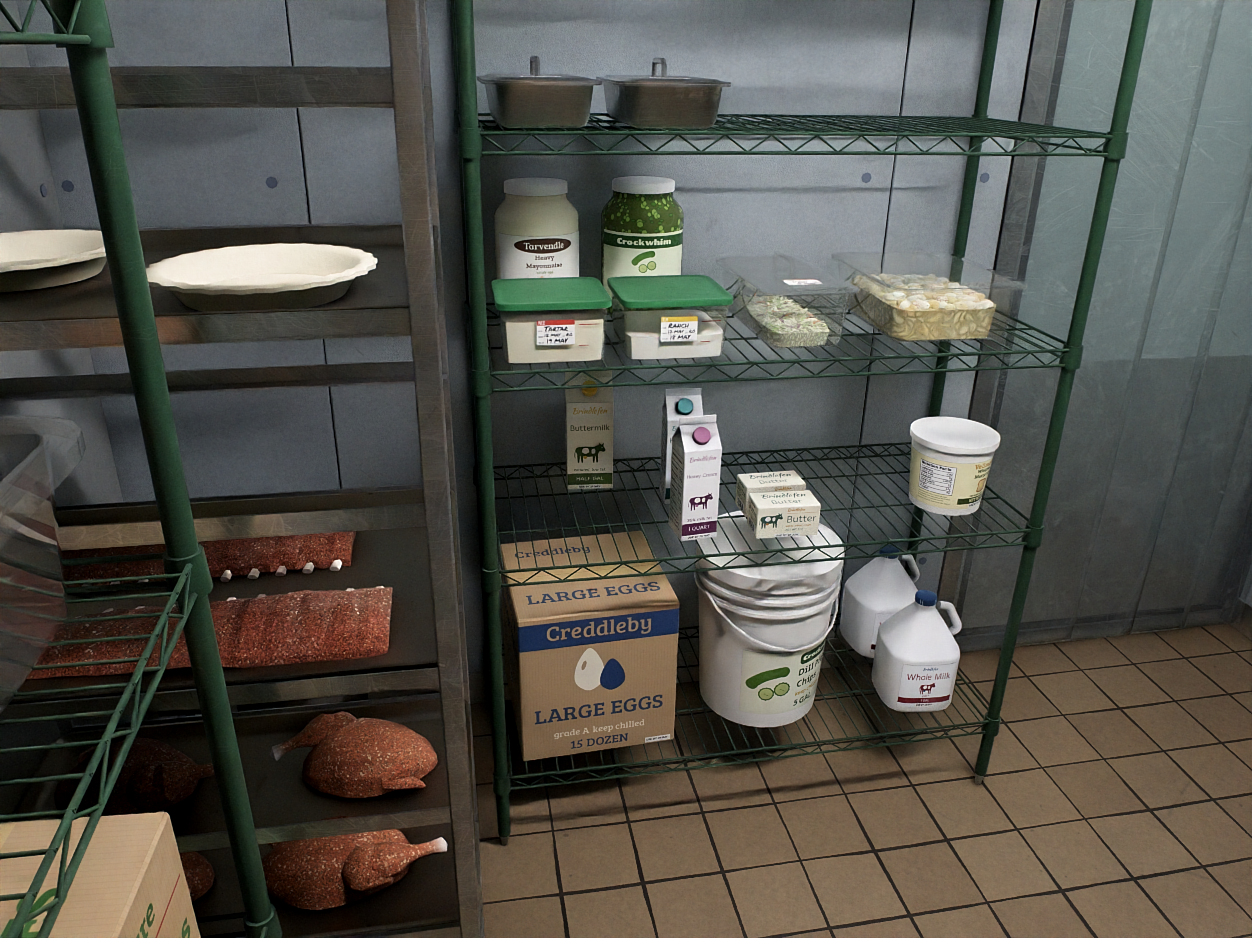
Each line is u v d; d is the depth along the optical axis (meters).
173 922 0.790
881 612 2.092
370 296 0.981
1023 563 1.809
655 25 1.733
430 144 1.227
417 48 0.736
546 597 1.770
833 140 1.879
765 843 1.877
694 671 2.351
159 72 1.138
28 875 0.726
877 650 2.019
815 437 2.147
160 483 0.757
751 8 1.751
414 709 1.559
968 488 1.796
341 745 1.398
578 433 1.858
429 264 0.805
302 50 1.645
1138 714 2.261
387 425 1.953
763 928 1.691
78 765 1.366
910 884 1.785
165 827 0.783
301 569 1.231
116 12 1.570
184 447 1.894
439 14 1.661
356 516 0.910
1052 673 2.411
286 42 1.636
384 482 2.003
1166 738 2.180
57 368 1.629
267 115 1.677
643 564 1.890
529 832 1.895
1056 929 1.692
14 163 1.502
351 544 1.262
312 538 1.258
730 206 1.896
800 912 1.724
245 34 1.619
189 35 1.604
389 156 1.742
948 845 1.876
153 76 0.728
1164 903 1.745
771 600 1.787
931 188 1.956
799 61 1.805
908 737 2.177
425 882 1.247
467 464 2.020
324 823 1.054
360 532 1.329
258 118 1.676
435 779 1.426
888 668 1.958
